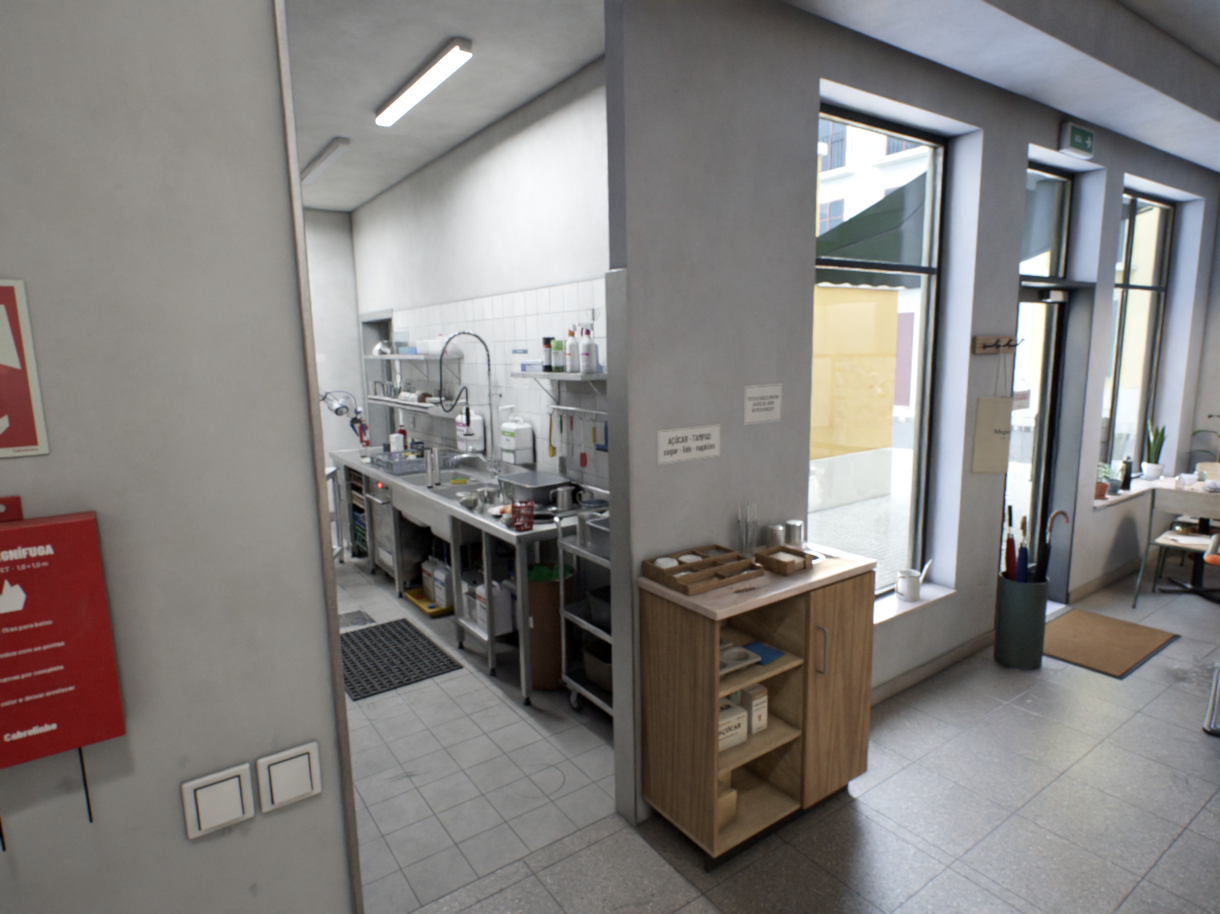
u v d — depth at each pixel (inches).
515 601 151.00
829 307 275.30
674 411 95.79
